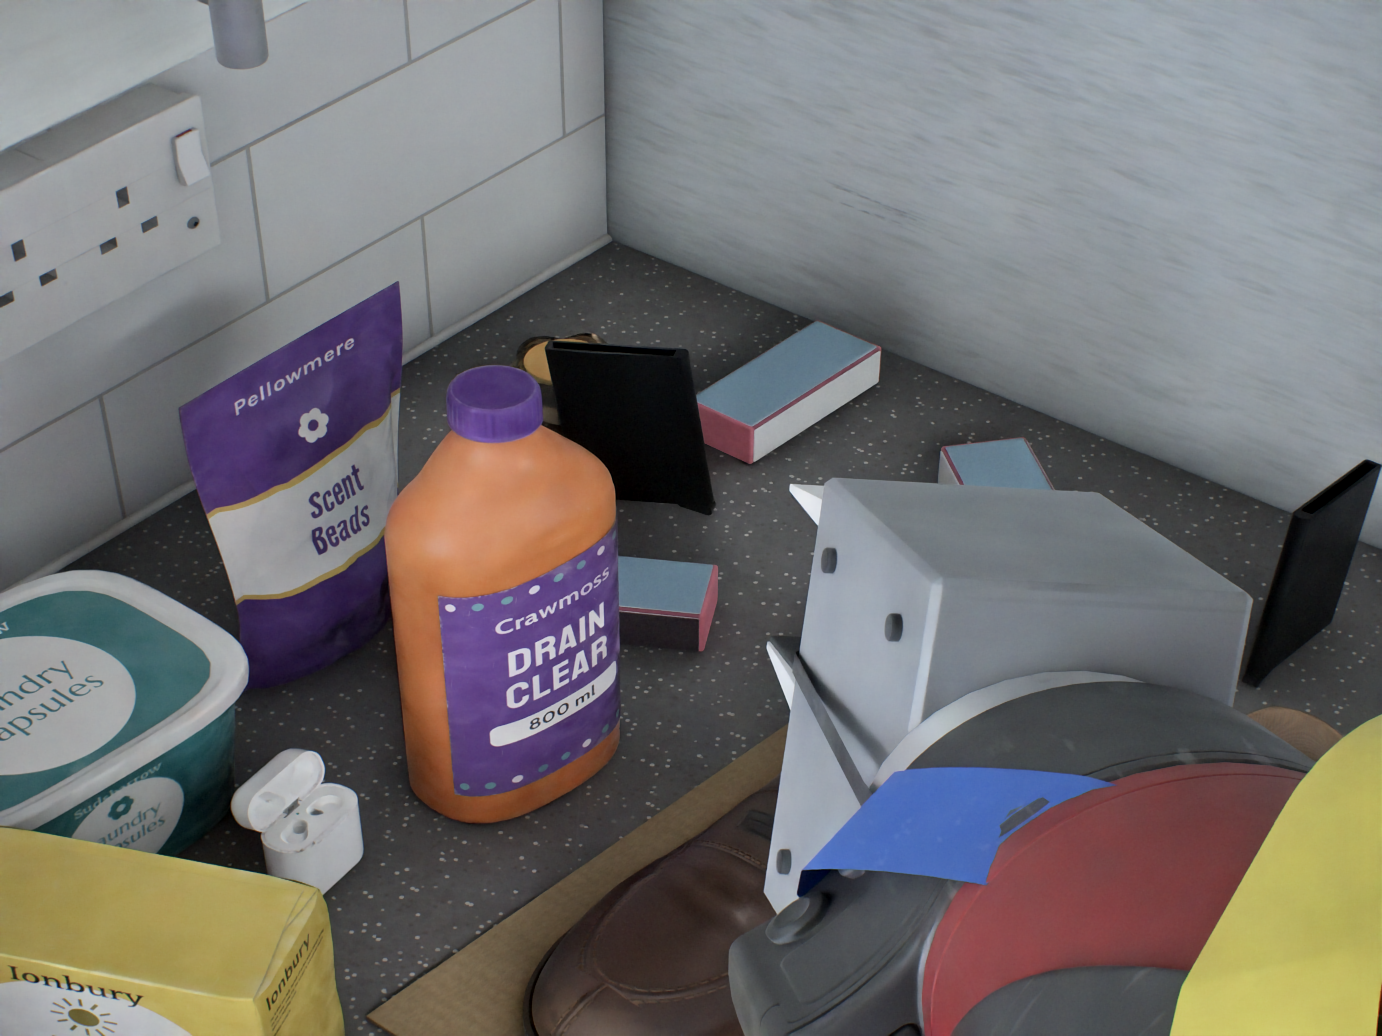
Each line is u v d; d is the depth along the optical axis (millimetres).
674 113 1481
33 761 1136
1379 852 374
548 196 1509
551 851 1215
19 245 1196
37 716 1156
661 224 1540
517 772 1203
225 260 1338
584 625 1170
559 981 1113
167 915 1034
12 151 1197
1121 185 1331
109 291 1247
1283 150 1263
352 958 1168
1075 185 1348
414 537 1110
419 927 1181
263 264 1360
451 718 1172
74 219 1208
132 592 1213
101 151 1200
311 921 1039
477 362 1482
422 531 1108
